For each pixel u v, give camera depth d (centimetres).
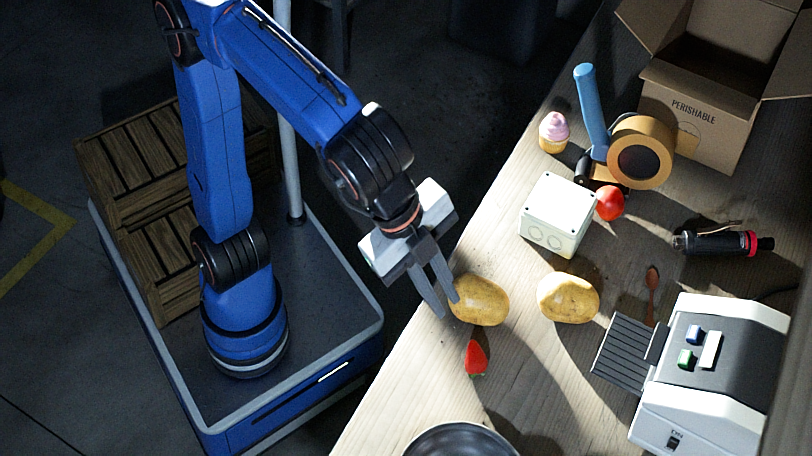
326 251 218.0
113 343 232.4
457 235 258.6
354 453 117.5
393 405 122.3
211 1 115.0
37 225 259.4
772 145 158.1
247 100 226.3
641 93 153.6
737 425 103.9
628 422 121.0
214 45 115.2
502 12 299.9
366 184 93.2
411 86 303.3
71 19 326.6
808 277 73.3
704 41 171.2
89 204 227.7
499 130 288.9
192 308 206.1
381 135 93.4
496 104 297.5
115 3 333.6
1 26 323.3
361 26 325.7
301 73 101.7
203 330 191.0
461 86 303.5
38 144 282.2
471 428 116.3
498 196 149.0
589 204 140.3
